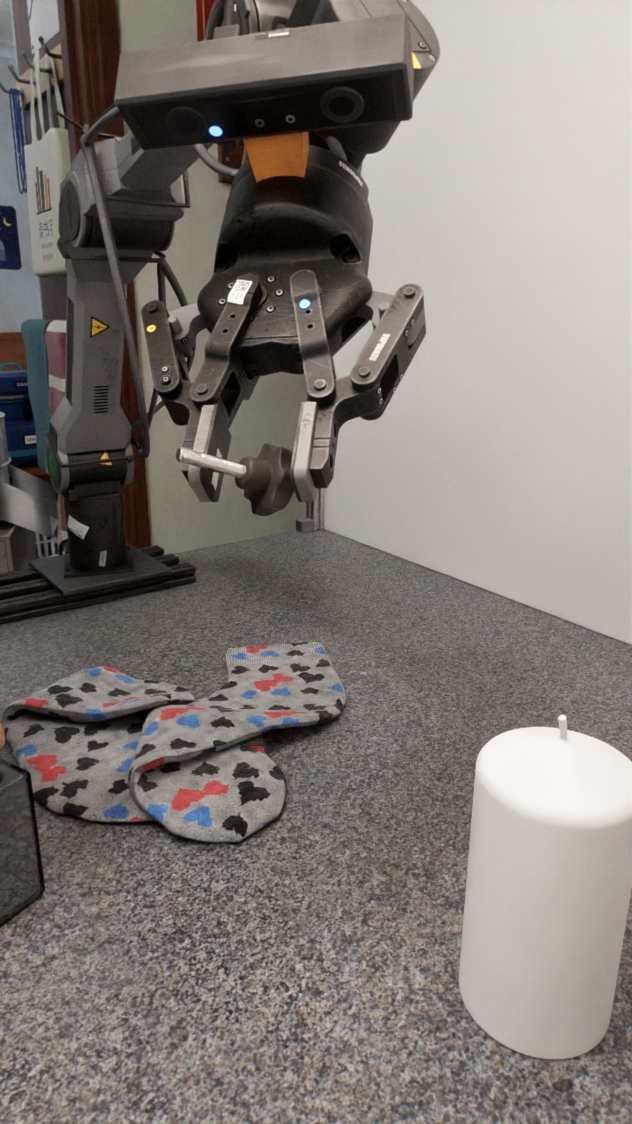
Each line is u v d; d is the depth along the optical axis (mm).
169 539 1851
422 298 333
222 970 377
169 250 1669
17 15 1938
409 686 662
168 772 513
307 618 808
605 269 698
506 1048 338
